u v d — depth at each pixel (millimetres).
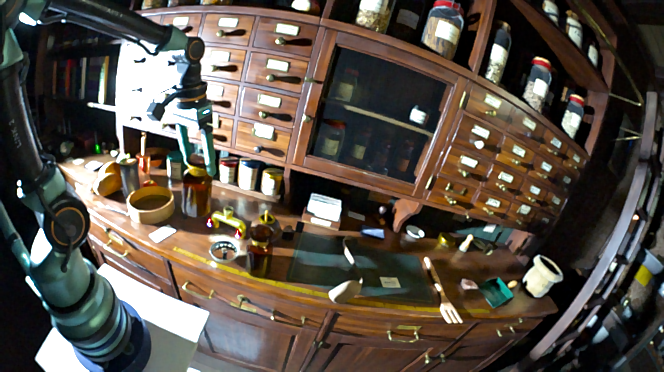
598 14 352
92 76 649
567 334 604
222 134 665
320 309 561
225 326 653
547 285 639
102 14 102
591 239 1162
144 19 160
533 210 759
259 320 605
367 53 565
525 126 619
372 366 753
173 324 321
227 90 606
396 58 564
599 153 855
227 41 542
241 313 596
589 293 495
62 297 107
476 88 583
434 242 924
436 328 612
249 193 853
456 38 538
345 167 705
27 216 678
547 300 668
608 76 473
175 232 546
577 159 650
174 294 593
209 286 549
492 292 678
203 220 639
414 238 913
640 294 589
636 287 664
